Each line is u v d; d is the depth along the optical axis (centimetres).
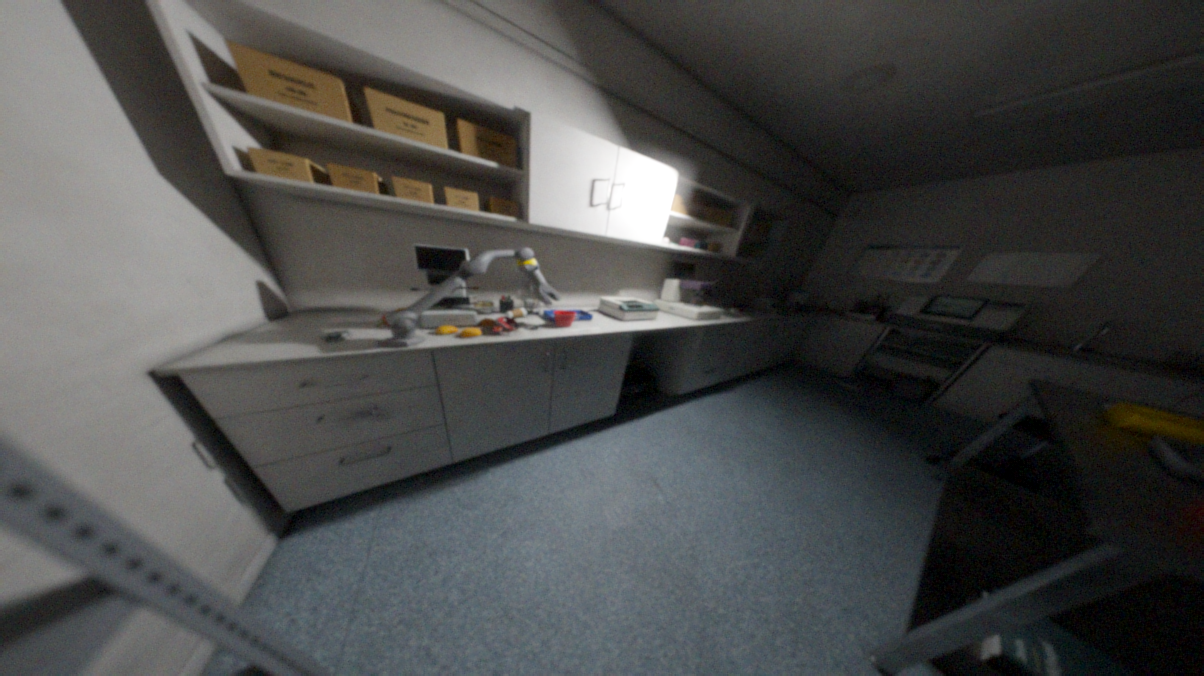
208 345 67.2
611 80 121.1
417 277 118.8
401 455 94.7
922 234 250.7
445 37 89.6
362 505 94.6
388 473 95.5
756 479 124.5
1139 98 126.8
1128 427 70.2
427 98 84.2
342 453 83.4
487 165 91.5
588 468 121.4
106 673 43.2
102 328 47.7
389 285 114.8
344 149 88.9
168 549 53.6
